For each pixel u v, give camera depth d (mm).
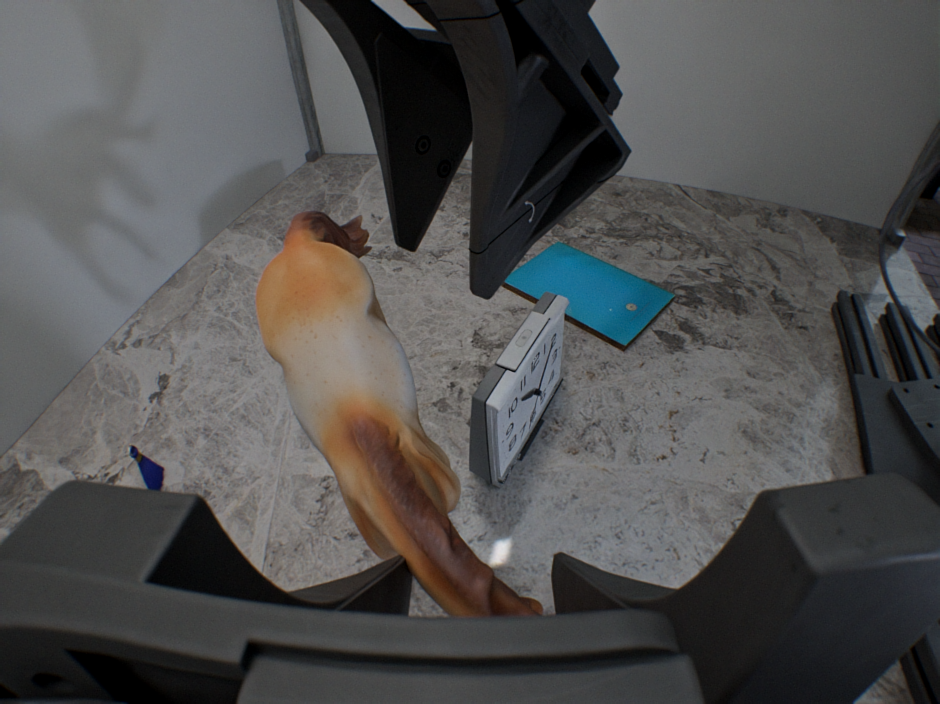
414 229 221
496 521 368
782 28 507
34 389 463
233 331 550
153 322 579
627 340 480
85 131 461
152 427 454
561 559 129
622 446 406
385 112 180
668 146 689
